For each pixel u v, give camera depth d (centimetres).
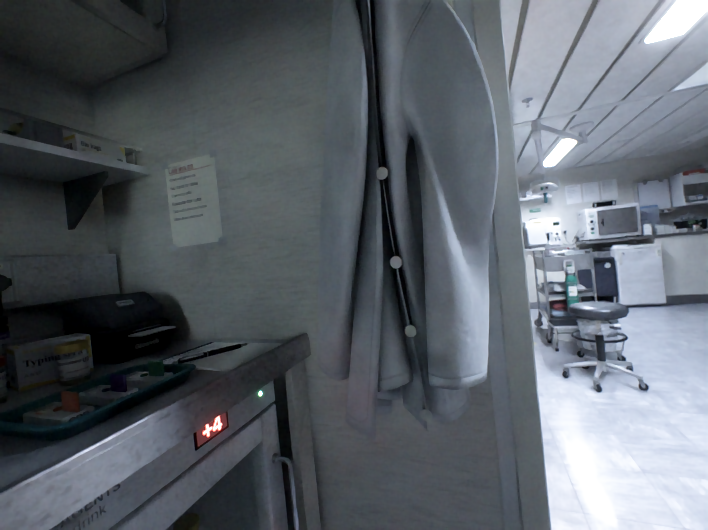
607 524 119.5
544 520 55.6
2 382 48.5
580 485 139.4
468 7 57.0
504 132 55.1
